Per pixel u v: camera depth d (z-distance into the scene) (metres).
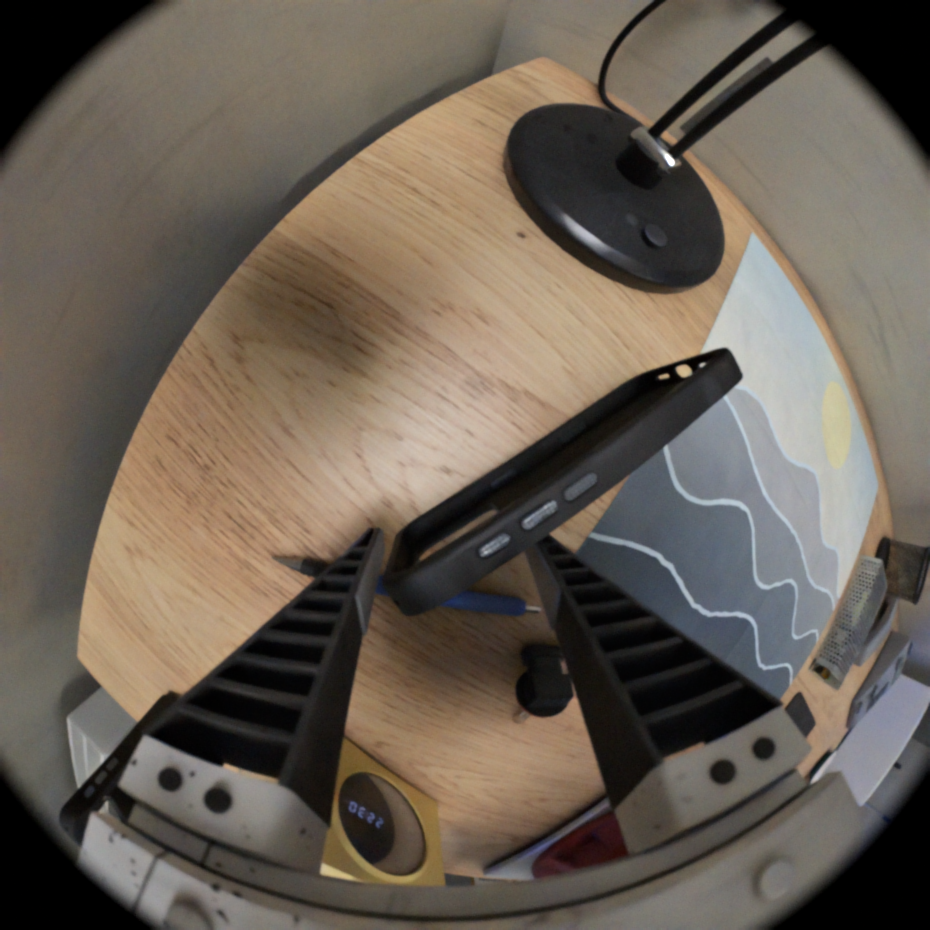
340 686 0.061
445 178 0.169
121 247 0.103
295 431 0.169
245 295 0.161
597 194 0.160
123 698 0.157
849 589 0.235
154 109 0.055
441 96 0.214
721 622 0.205
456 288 0.174
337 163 0.209
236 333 0.162
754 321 0.197
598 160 0.157
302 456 0.170
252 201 0.172
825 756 0.297
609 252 0.165
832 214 0.124
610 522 0.188
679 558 0.196
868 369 0.197
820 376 0.210
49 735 0.119
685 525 0.195
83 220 0.067
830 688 0.259
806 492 0.212
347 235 0.166
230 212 0.163
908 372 0.142
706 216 0.170
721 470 0.197
